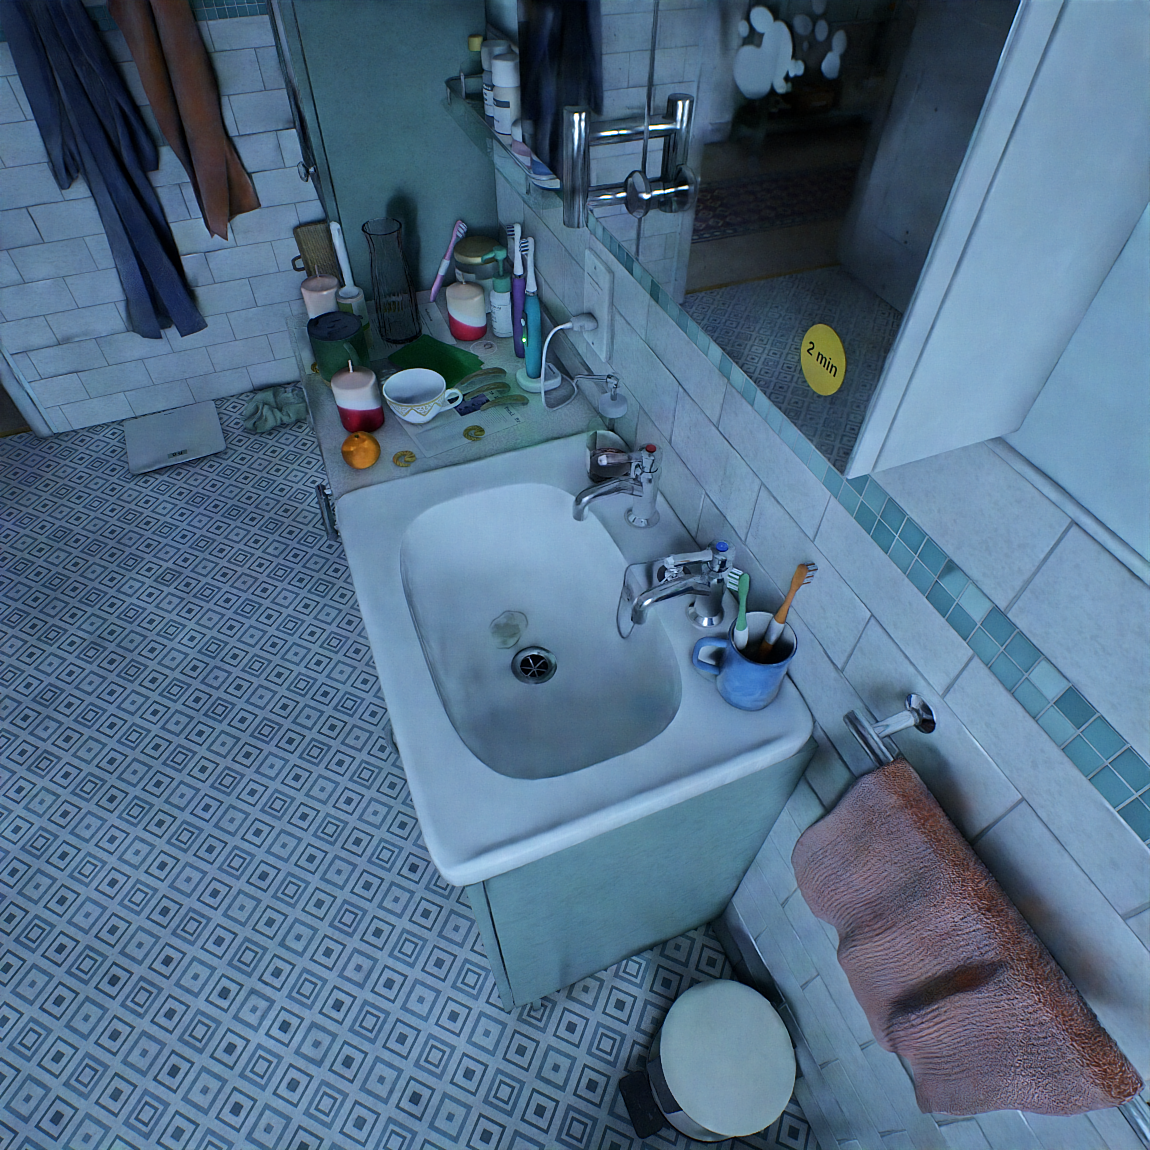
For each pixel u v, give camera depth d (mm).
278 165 2156
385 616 942
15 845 1563
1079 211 370
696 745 830
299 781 1673
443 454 1157
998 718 589
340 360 1193
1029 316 417
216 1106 1271
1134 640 459
